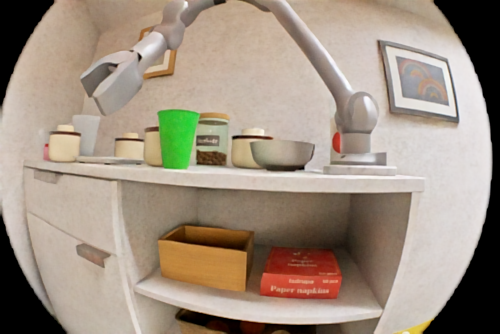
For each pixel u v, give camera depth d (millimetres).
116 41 907
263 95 753
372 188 284
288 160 425
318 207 701
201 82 799
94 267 387
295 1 731
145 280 422
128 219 405
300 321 320
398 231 317
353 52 688
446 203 596
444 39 579
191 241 590
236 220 754
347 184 292
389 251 337
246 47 768
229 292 418
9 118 472
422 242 616
